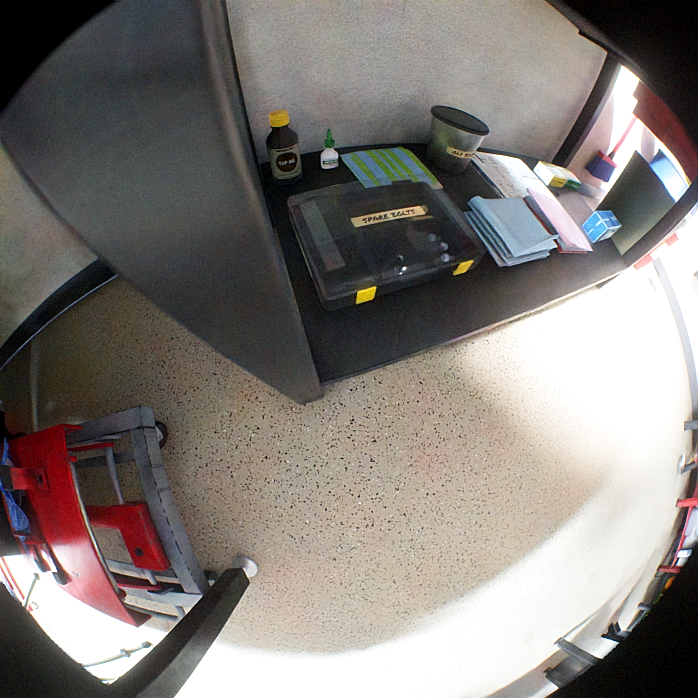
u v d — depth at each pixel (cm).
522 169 50.2
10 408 40.9
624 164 48.6
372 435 46.6
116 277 57.8
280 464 44.6
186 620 15.1
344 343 33.1
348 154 46.1
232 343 12.6
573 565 31.4
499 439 45.8
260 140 42.4
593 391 48.5
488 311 34.9
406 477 44.0
